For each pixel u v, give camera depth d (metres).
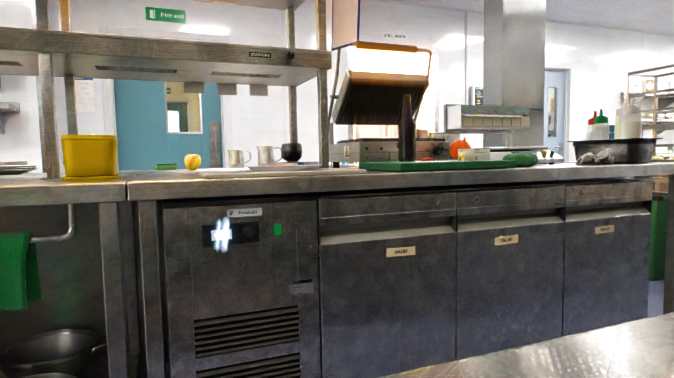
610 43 6.113
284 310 1.236
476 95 5.265
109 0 3.867
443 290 1.425
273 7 1.951
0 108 3.116
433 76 5.128
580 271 1.645
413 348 1.398
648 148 1.794
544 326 1.597
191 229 1.128
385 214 1.329
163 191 1.077
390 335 1.364
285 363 1.248
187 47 1.439
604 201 1.667
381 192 1.388
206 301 1.153
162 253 1.746
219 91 1.908
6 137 3.370
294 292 1.240
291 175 1.217
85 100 3.845
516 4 2.495
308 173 1.234
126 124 4.046
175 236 1.115
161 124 4.154
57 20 3.736
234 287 1.178
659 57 6.496
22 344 1.593
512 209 1.507
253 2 1.884
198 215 1.132
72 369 1.386
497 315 1.514
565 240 1.607
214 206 1.145
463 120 2.045
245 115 4.360
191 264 1.134
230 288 1.174
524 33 2.529
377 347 1.350
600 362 0.109
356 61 7.930
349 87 1.764
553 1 4.975
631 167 1.677
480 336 1.493
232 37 4.266
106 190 1.031
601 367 0.107
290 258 1.229
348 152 1.737
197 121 8.946
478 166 1.451
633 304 1.765
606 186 1.666
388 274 1.347
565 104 5.960
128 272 1.649
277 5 1.926
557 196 1.578
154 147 4.145
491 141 2.597
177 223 1.114
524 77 2.550
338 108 1.859
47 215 1.595
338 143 1.842
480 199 1.455
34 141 3.437
